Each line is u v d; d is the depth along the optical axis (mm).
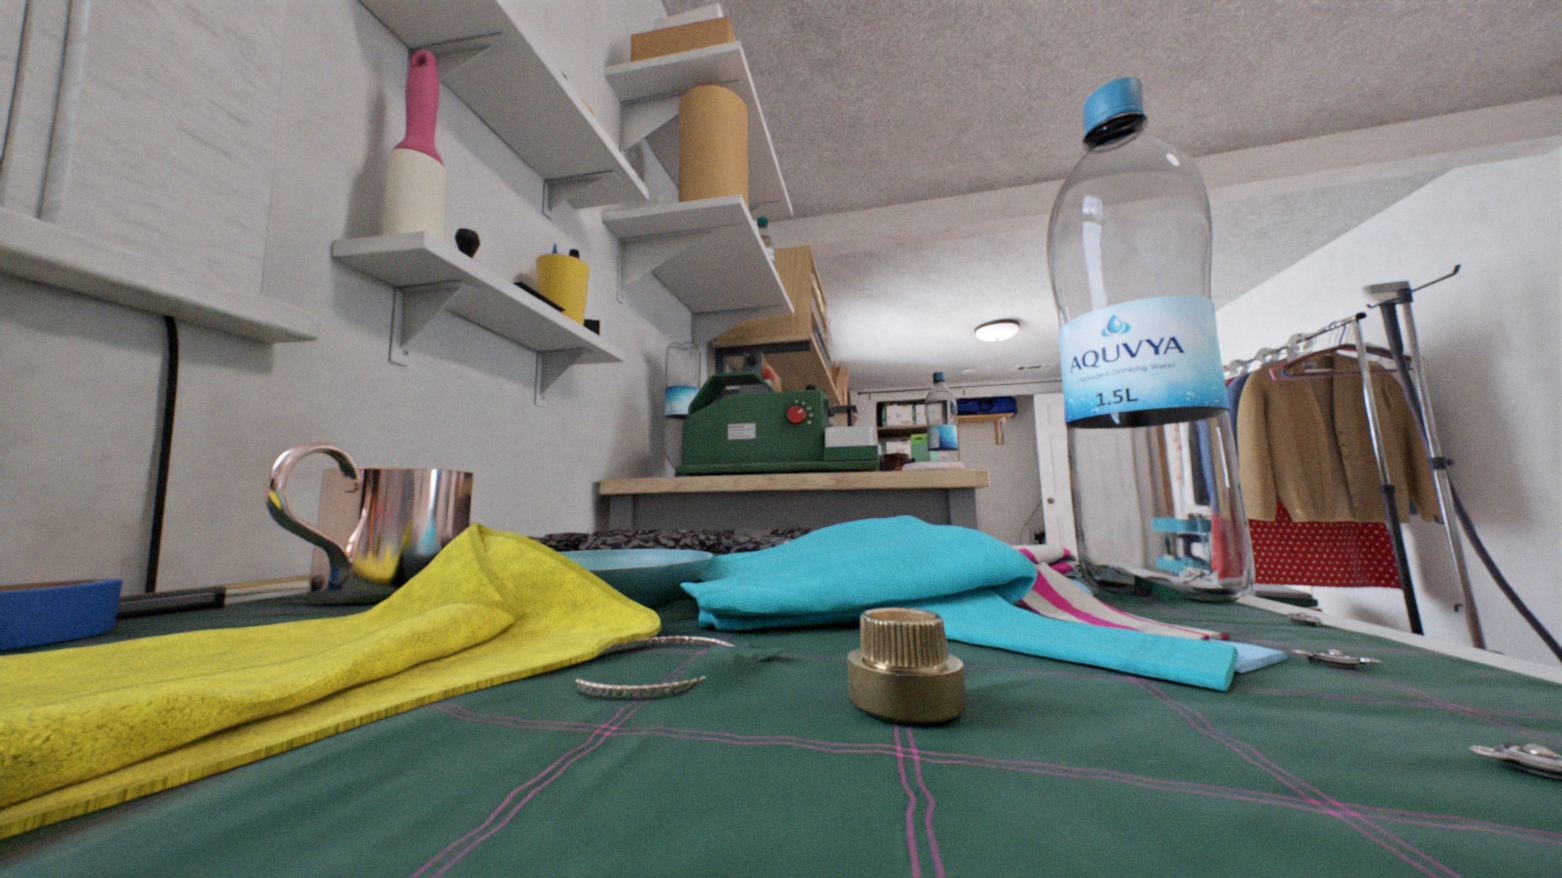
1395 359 2176
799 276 1673
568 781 106
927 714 128
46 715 107
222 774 117
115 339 422
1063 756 116
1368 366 2489
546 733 129
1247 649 198
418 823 95
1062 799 99
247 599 390
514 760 116
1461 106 2001
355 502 341
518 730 132
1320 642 224
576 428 980
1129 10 1557
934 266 3030
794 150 2060
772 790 101
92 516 407
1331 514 2430
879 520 345
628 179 921
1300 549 2628
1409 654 209
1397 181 2417
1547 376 2065
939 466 921
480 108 771
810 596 230
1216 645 185
